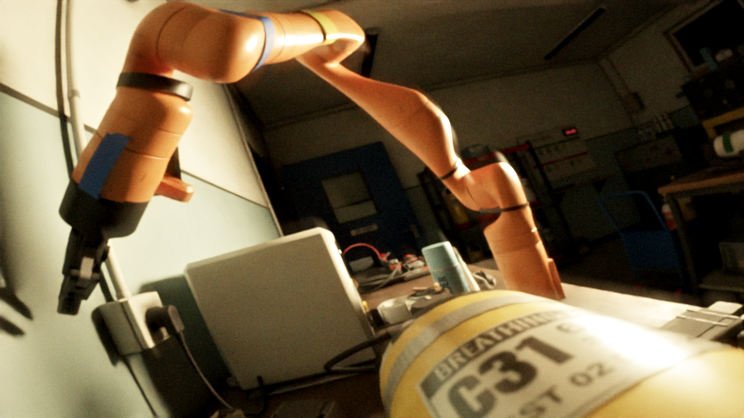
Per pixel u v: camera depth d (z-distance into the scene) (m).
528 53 3.557
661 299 1.825
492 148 3.529
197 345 0.642
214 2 1.643
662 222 1.661
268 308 0.572
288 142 3.840
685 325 0.298
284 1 1.821
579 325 0.131
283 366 0.561
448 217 3.402
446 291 0.567
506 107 3.986
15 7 0.366
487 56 3.427
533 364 0.112
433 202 3.774
